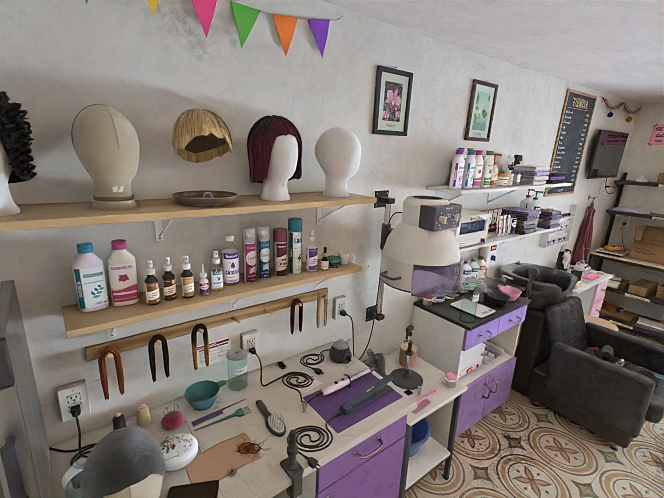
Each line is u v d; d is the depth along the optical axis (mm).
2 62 971
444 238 1626
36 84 1018
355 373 1642
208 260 1437
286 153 1275
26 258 1097
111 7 1074
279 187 1351
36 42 999
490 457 2286
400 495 1835
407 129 1907
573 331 2654
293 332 1724
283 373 1687
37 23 992
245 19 1284
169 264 1350
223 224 1438
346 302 1932
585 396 2388
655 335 3776
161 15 1150
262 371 1696
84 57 1064
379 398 1544
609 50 2019
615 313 4133
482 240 2226
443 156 2173
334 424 1389
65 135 1080
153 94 1187
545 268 2951
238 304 1570
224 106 1330
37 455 926
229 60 1302
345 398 1534
